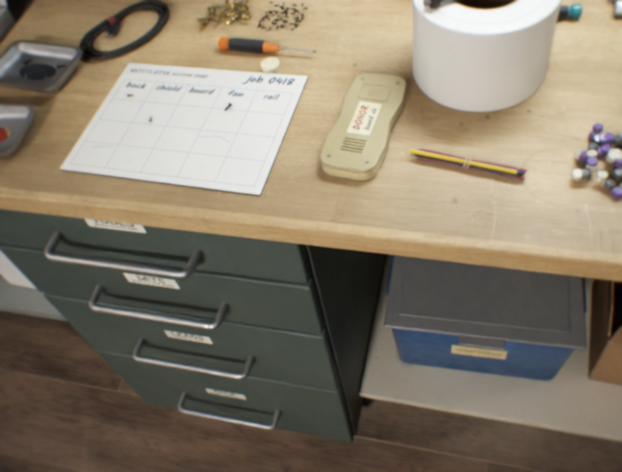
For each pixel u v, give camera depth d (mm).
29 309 1547
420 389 1256
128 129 748
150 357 1043
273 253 739
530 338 1081
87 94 803
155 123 748
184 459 1414
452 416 1393
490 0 706
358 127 678
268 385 1116
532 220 598
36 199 704
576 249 572
